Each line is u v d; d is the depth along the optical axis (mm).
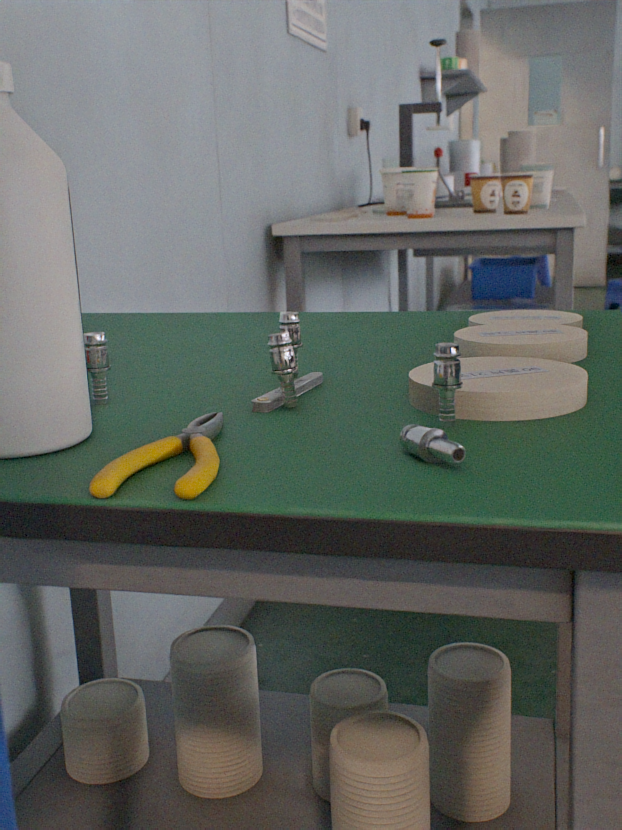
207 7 1849
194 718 1034
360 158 3323
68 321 579
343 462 540
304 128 2576
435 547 455
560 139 7401
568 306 2129
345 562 500
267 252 2267
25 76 1224
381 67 3677
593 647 470
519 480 497
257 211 2184
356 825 800
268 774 1090
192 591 527
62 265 570
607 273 8546
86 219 1388
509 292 5630
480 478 503
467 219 2117
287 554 507
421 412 645
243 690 1038
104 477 494
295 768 1099
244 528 477
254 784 1074
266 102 2235
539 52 7289
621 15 8746
